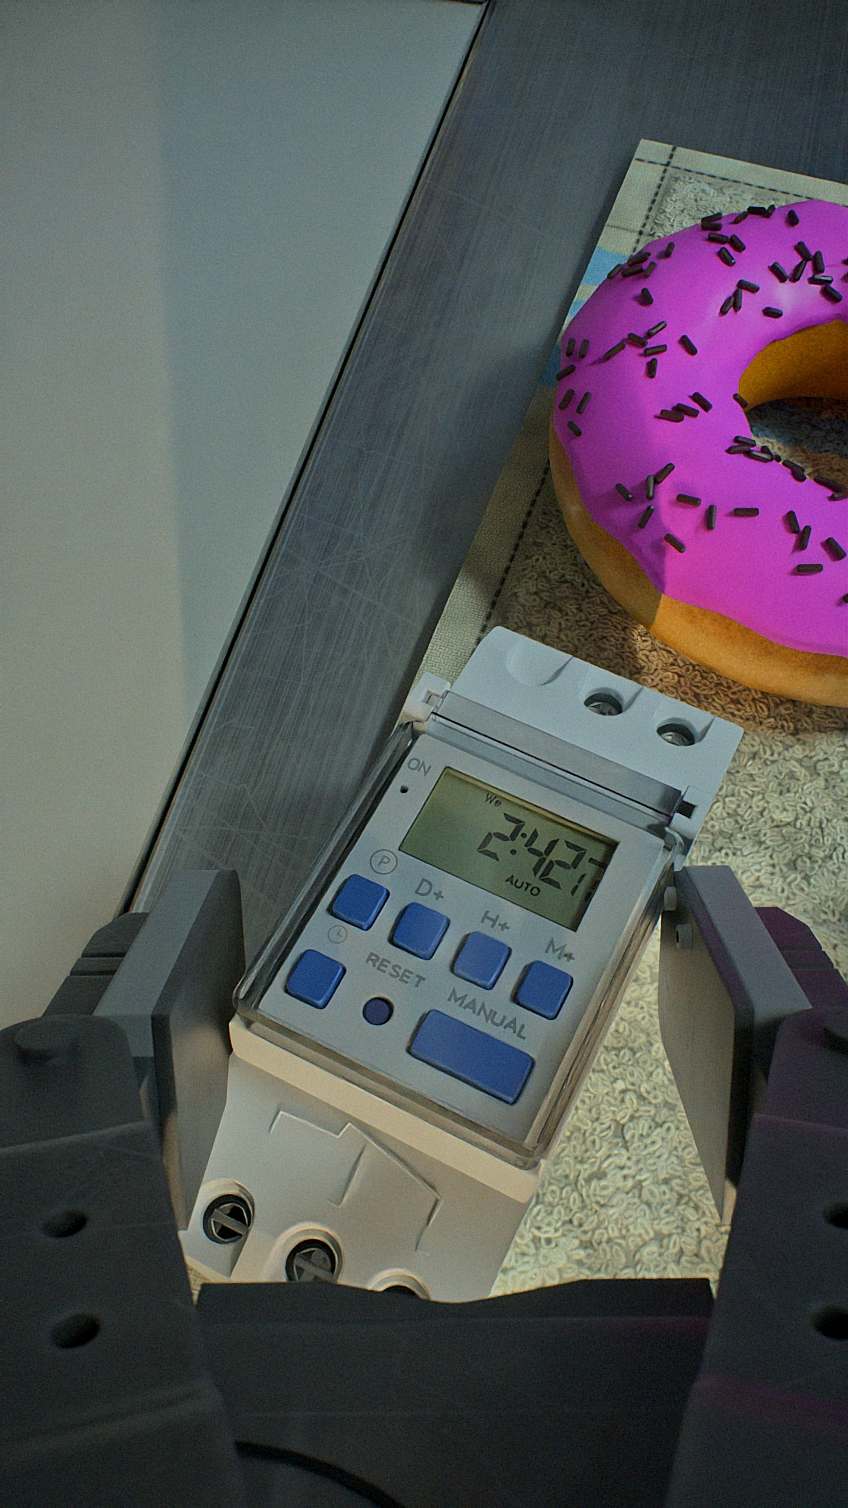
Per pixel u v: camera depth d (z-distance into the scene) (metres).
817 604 0.190
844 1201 0.073
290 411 0.254
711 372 0.211
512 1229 0.128
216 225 0.281
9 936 0.199
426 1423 0.065
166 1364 0.061
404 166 0.292
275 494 0.244
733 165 0.288
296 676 0.224
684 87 0.309
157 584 0.233
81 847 0.207
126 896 0.206
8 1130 0.089
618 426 0.204
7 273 0.272
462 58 0.315
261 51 0.312
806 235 0.225
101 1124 0.090
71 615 0.229
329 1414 0.066
